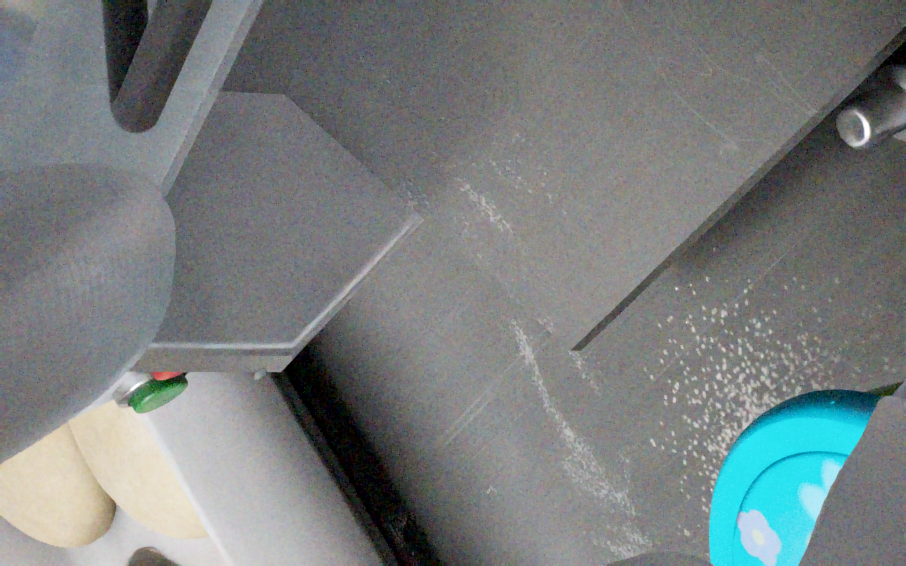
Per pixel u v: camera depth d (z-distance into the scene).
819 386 0.628
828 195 0.591
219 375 0.915
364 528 0.909
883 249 0.581
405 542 0.907
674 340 0.681
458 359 0.805
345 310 0.868
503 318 0.765
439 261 0.787
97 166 0.190
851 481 0.102
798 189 0.601
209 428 0.903
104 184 0.186
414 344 0.829
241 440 0.906
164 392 0.694
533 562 0.818
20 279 0.171
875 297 0.591
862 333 0.602
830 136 0.581
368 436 0.896
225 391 0.913
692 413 0.688
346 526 0.905
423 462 0.863
